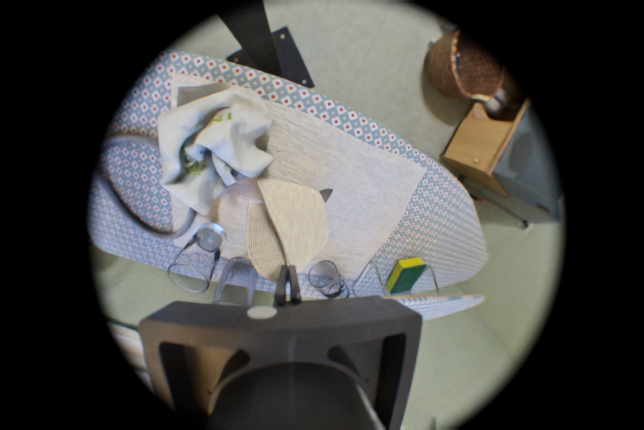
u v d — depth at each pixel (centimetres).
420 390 41.1
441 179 28.1
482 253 47.1
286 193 20.8
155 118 15.2
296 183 24.5
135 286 33.9
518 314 69.8
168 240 25.4
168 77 13.1
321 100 18.8
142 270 38.4
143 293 34.0
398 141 23.2
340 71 79.9
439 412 35.1
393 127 103.1
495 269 91.8
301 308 6.1
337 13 60.2
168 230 24.4
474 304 42.3
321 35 66.9
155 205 21.5
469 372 50.7
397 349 5.8
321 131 20.9
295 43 67.0
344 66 78.5
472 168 92.1
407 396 5.3
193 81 14.3
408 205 30.2
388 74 83.1
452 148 105.0
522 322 66.1
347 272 37.5
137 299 31.8
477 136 86.3
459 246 41.3
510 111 88.5
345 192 26.6
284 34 63.2
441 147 115.4
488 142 79.0
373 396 6.3
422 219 32.8
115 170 16.8
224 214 25.0
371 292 44.6
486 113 93.8
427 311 33.6
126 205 20.1
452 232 37.2
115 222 20.9
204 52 60.2
